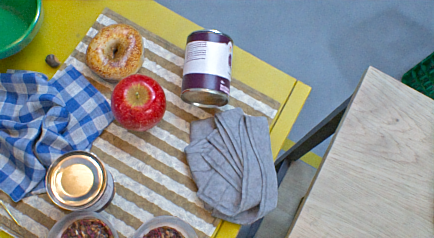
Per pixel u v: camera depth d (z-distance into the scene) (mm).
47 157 626
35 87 666
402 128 844
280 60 1855
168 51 731
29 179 633
